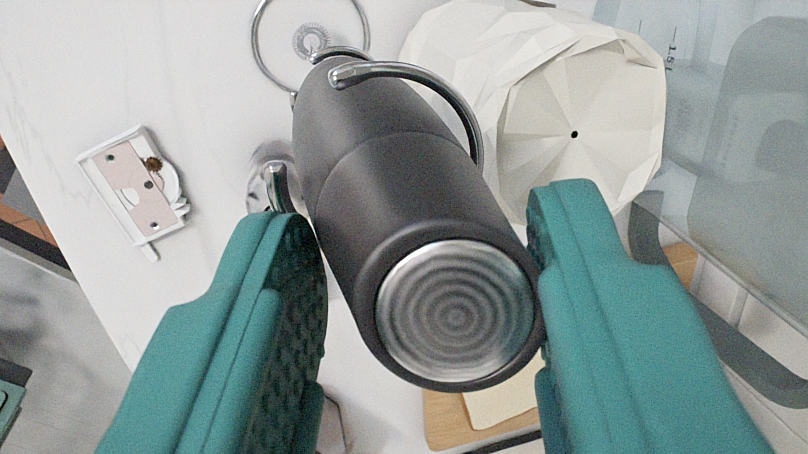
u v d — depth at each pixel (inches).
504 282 2.57
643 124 8.36
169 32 11.16
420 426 19.98
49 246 19.06
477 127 4.34
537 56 7.23
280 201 4.19
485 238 2.53
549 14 7.82
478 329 2.65
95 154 11.64
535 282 2.58
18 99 10.93
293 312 3.04
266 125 12.80
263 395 2.51
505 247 2.54
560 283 2.32
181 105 12.03
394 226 2.60
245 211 13.78
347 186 3.12
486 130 7.54
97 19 10.61
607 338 1.99
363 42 12.28
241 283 2.72
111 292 13.94
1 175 38.84
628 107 8.10
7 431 15.47
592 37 7.16
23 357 19.47
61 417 21.44
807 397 9.15
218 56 11.71
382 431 19.58
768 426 18.28
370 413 18.88
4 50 10.38
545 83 7.61
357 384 17.94
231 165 13.07
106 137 11.91
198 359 2.24
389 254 2.58
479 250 2.53
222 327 2.44
